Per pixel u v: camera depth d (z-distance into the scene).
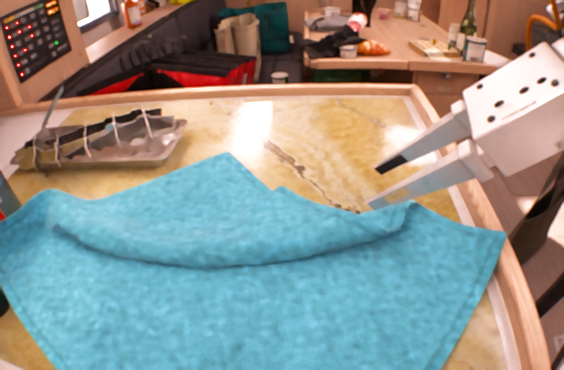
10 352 0.251
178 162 0.493
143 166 0.483
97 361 0.254
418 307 0.287
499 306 0.282
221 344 0.271
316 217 0.349
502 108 0.210
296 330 0.279
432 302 0.290
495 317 0.271
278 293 0.311
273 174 0.459
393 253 0.339
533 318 0.246
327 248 0.331
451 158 0.241
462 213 0.384
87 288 0.318
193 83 0.740
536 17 0.209
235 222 0.374
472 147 0.225
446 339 0.257
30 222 0.369
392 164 0.329
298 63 2.026
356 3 1.923
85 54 0.979
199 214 0.400
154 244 0.341
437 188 0.262
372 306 0.292
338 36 1.354
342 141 0.514
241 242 0.334
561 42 0.180
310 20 1.736
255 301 0.305
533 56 0.214
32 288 0.315
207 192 0.430
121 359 0.257
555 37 1.964
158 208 0.411
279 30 2.057
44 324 0.280
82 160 0.469
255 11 2.131
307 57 1.307
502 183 1.710
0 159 0.546
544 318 1.058
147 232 0.367
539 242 1.269
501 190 1.666
